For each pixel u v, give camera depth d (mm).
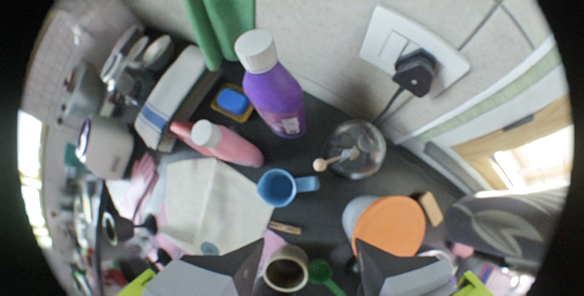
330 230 324
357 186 343
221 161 381
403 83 153
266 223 336
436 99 173
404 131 292
